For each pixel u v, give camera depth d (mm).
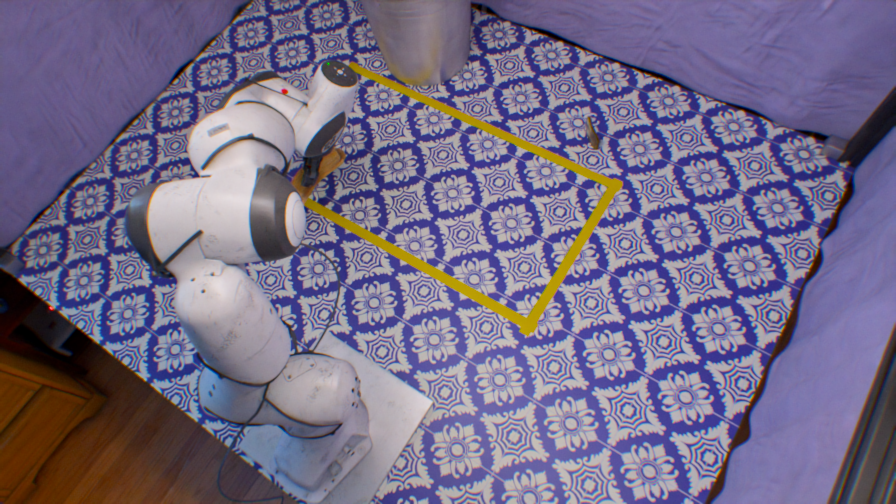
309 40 1766
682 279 1313
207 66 1768
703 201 1389
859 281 999
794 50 1293
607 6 1475
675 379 1222
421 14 1377
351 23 1776
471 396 1255
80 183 1630
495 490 1170
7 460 1883
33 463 1979
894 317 777
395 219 1464
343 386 908
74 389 1986
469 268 1384
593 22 1543
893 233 938
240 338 745
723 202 1382
